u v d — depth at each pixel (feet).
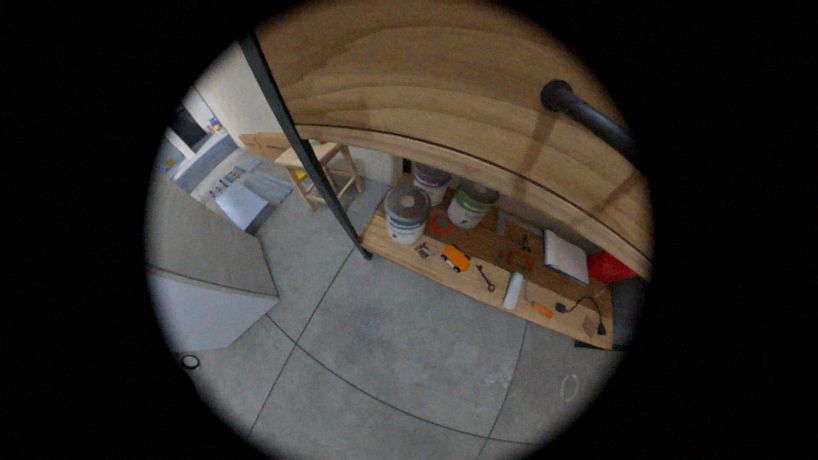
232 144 6.199
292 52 0.271
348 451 1.160
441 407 1.535
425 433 1.337
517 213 2.403
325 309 2.257
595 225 0.306
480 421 1.361
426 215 1.542
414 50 0.221
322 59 0.285
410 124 0.398
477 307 2.245
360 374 1.797
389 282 2.484
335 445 1.195
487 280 1.740
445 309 2.257
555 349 1.742
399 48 0.225
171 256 0.746
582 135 0.188
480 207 1.651
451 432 1.318
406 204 1.585
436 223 2.119
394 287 2.444
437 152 0.442
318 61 0.293
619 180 0.184
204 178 4.648
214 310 1.211
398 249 1.996
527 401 1.401
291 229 3.005
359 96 0.372
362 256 2.708
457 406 1.524
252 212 2.895
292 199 3.439
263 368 1.687
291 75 0.349
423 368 1.842
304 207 3.293
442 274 1.828
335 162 3.686
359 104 0.397
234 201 3.136
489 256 1.924
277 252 2.741
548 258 1.783
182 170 6.046
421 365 1.864
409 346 2.005
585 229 0.341
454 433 1.305
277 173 4.048
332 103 0.422
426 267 1.875
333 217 3.130
